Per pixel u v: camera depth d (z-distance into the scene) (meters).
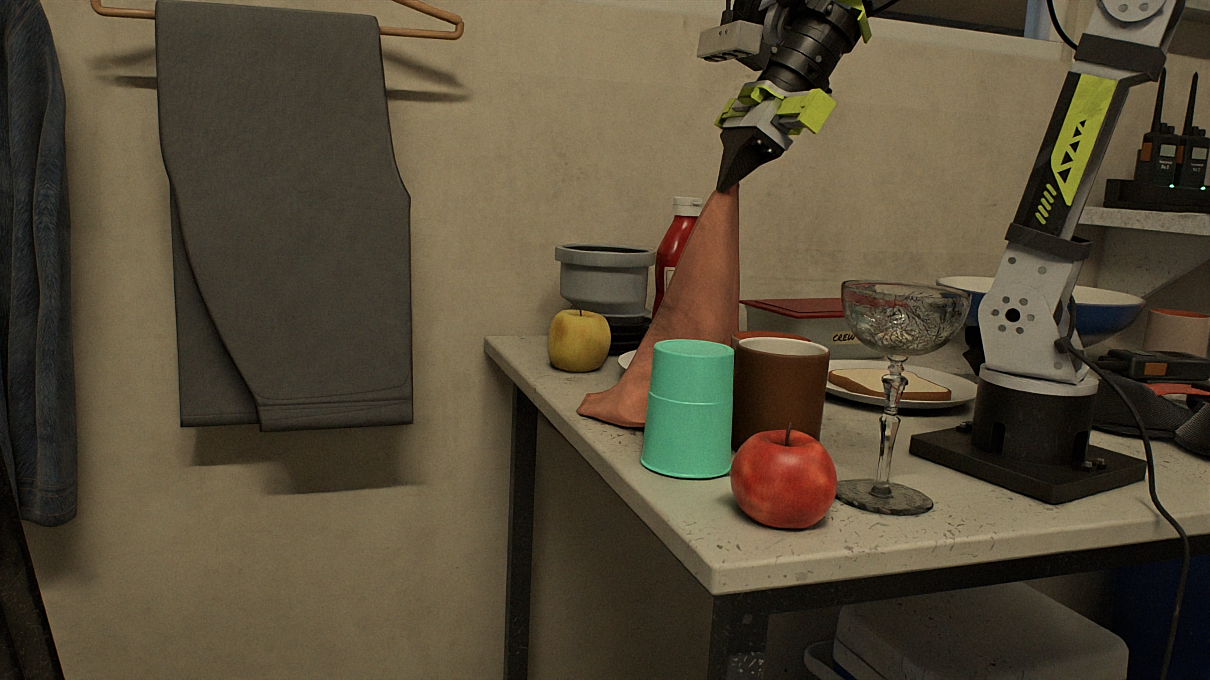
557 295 1.277
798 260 1.391
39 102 0.959
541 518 1.337
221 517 1.188
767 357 0.725
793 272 1.392
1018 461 0.730
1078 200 0.741
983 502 0.678
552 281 1.271
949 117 1.429
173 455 1.153
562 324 1.028
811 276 1.404
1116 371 1.166
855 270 1.428
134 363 1.117
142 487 1.148
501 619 1.349
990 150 1.467
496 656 1.358
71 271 1.074
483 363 1.262
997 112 1.457
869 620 1.306
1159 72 0.691
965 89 1.428
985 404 0.752
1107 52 0.670
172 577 1.182
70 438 1.045
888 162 1.409
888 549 0.588
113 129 1.059
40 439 1.004
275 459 1.196
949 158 1.444
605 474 0.741
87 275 1.081
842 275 1.422
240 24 0.991
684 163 1.300
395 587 1.285
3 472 0.708
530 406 1.206
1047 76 1.475
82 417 1.109
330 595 1.256
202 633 1.209
